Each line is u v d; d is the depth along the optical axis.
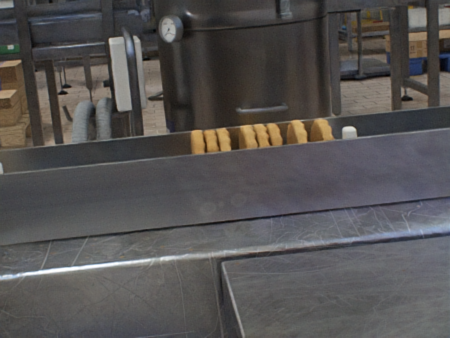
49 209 0.504
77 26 2.875
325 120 0.546
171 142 0.575
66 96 7.077
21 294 0.459
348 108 5.523
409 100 5.606
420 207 0.514
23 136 5.082
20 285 0.458
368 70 6.660
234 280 0.423
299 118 1.973
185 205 0.512
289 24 1.909
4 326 0.463
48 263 0.470
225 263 0.448
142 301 0.468
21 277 0.458
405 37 5.518
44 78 8.408
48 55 2.823
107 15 2.811
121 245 0.490
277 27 1.897
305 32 1.943
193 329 0.476
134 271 0.463
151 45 6.236
